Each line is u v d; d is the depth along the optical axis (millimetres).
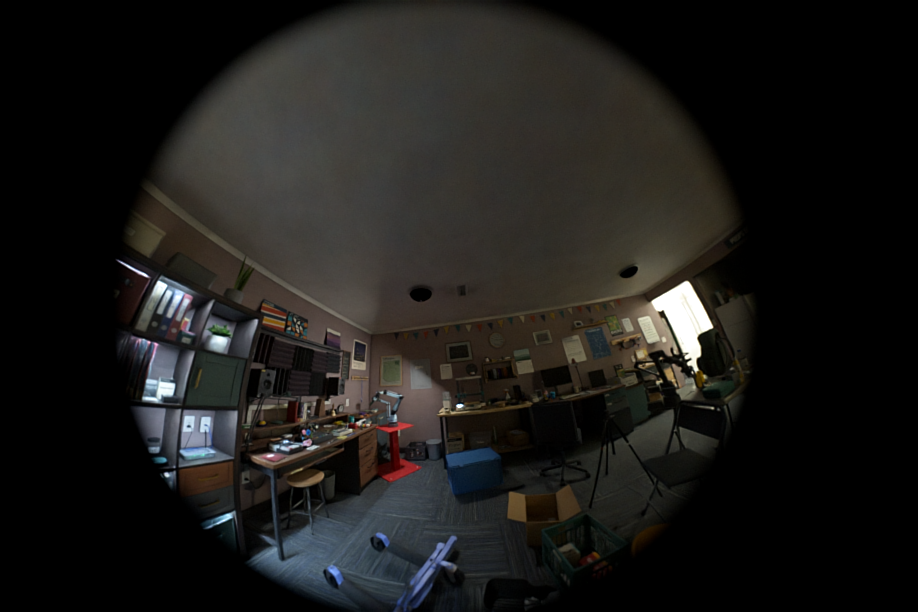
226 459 576
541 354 2913
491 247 1565
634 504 589
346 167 814
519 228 1358
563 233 1411
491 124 674
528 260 1780
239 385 824
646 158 674
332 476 1327
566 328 3016
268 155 631
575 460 1390
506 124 670
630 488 748
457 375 3028
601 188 959
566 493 829
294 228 1116
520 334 3143
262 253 1261
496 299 2653
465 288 2227
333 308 2442
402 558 584
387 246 1445
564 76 423
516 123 661
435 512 1106
